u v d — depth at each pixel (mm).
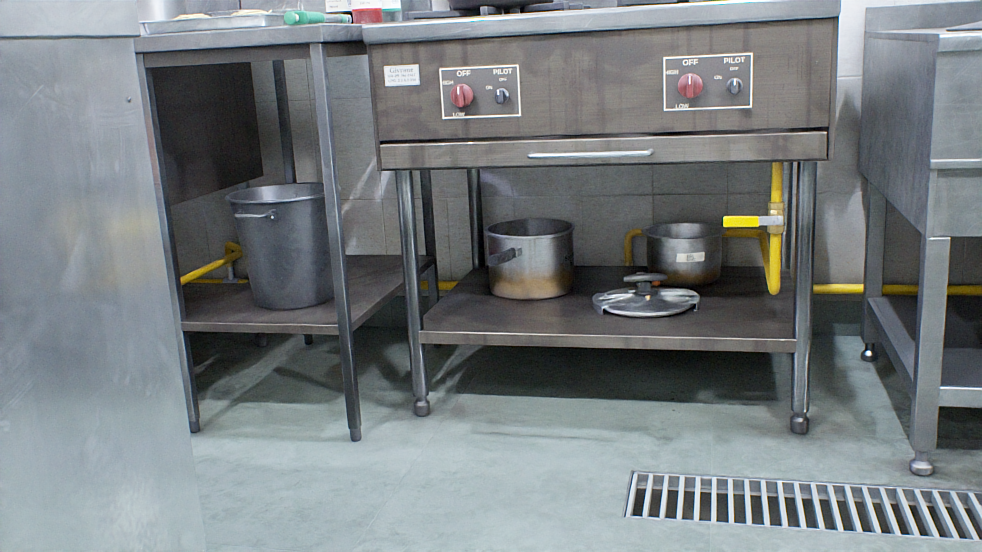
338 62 2666
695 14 1724
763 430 1961
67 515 981
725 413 2059
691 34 1752
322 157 1866
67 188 977
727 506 1764
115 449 1059
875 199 2219
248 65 2540
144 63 1910
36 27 918
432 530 1633
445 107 1900
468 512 1689
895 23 2275
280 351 2662
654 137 1810
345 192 2763
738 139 1773
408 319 2080
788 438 1917
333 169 1870
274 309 2098
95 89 1021
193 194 2277
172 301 2037
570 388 2257
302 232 2039
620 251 2610
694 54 1759
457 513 1688
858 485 1708
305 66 2692
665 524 1609
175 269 2024
